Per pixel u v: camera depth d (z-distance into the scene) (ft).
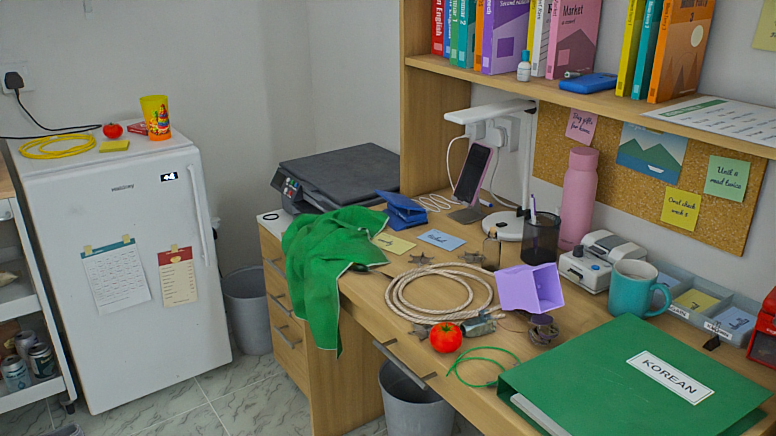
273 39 7.612
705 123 3.119
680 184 4.011
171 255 6.110
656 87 3.482
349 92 7.377
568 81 3.846
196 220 6.141
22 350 6.385
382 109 6.868
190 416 6.421
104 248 5.696
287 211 6.329
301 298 4.751
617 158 4.354
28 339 6.384
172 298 6.257
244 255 8.467
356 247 4.490
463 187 5.071
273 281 6.434
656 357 3.207
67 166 5.463
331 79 7.663
